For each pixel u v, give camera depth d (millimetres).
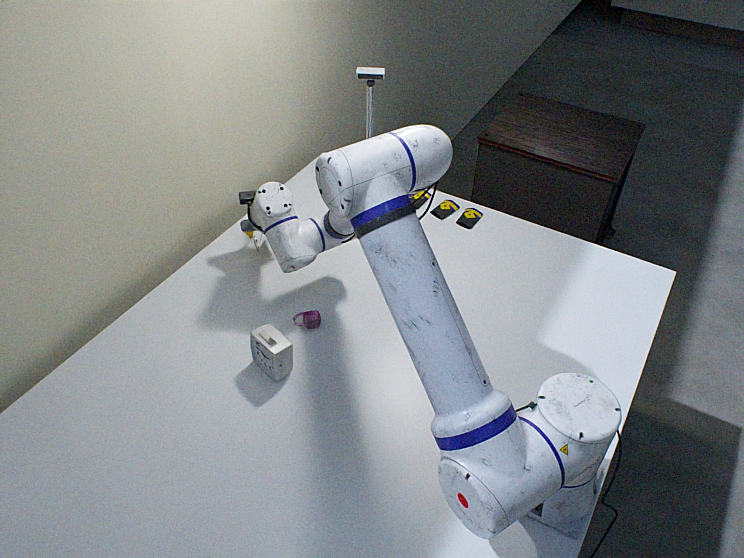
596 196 2589
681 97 4406
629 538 2057
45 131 1391
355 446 1439
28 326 1536
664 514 2120
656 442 2329
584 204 2640
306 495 1348
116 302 1780
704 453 2296
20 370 1561
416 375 1594
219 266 1888
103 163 1567
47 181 1441
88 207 1573
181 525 1294
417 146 1135
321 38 2232
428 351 1101
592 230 2694
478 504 1071
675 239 3222
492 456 1076
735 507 2141
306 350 1650
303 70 2203
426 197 2148
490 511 1052
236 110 1955
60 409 1500
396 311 1120
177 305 1764
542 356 1646
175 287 1818
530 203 2776
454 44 3384
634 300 1807
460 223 2057
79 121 1461
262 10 1897
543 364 1627
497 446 1078
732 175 3676
